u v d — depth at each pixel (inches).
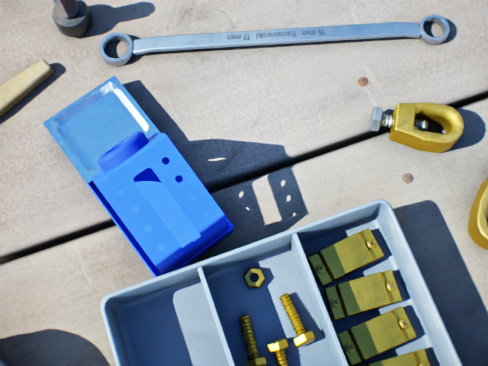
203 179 18.65
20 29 20.29
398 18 20.31
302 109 19.33
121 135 18.77
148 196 18.26
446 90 19.49
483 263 17.80
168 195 18.25
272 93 19.51
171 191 16.00
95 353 17.12
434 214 18.26
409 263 16.52
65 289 17.67
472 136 19.01
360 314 17.23
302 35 19.67
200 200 16.10
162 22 20.33
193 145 18.99
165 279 16.33
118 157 16.04
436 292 17.56
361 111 19.29
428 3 20.47
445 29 19.84
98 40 20.14
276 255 17.76
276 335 17.08
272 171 18.88
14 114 19.36
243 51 19.98
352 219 17.59
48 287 17.69
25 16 20.44
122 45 20.08
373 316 17.21
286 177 18.65
